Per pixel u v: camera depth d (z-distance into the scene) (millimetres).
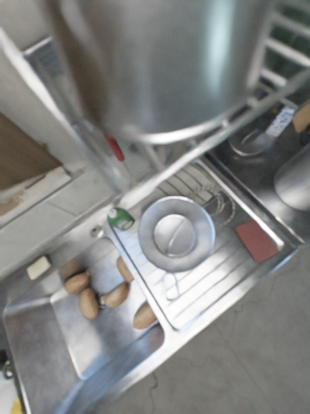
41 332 811
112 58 112
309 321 1267
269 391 1173
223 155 820
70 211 651
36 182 447
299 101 422
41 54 257
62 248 776
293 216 688
